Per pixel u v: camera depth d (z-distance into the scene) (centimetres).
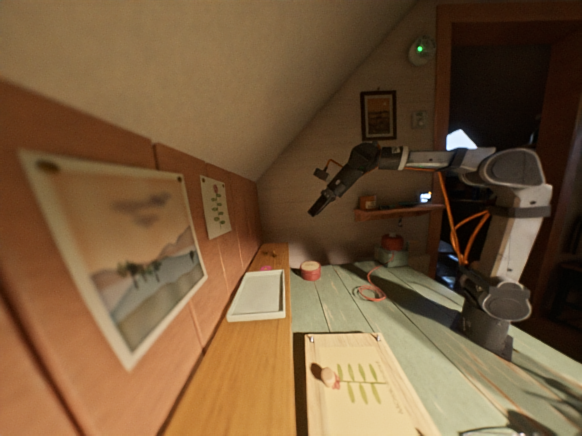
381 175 78.1
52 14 6.8
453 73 127.8
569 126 73.5
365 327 35.5
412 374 24.6
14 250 7.0
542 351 24.7
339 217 82.0
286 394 14.2
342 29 31.4
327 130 74.2
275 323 23.7
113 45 9.2
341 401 20.1
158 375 14.2
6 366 6.4
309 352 27.9
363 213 69.7
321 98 59.3
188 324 19.7
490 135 148.1
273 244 66.0
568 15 62.7
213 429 12.0
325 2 21.5
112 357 10.7
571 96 71.8
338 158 76.7
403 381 21.5
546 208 20.5
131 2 8.5
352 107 72.2
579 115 70.9
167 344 15.9
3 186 6.8
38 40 7.0
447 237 221.6
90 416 9.0
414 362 26.4
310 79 38.3
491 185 25.6
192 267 21.7
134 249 13.4
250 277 38.8
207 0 11.3
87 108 10.3
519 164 20.3
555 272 89.3
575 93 70.6
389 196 80.0
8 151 7.0
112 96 11.0
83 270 9.6
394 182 78.7
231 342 20.6
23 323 7.2
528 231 22.0
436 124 72.1
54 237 8.4
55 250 8.5
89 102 10.2
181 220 20.5
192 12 11.2
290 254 85.6
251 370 16.8
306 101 48.5
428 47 63.3
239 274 42.2
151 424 12.7
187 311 19.8
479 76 118.1
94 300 10.0
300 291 53.1
